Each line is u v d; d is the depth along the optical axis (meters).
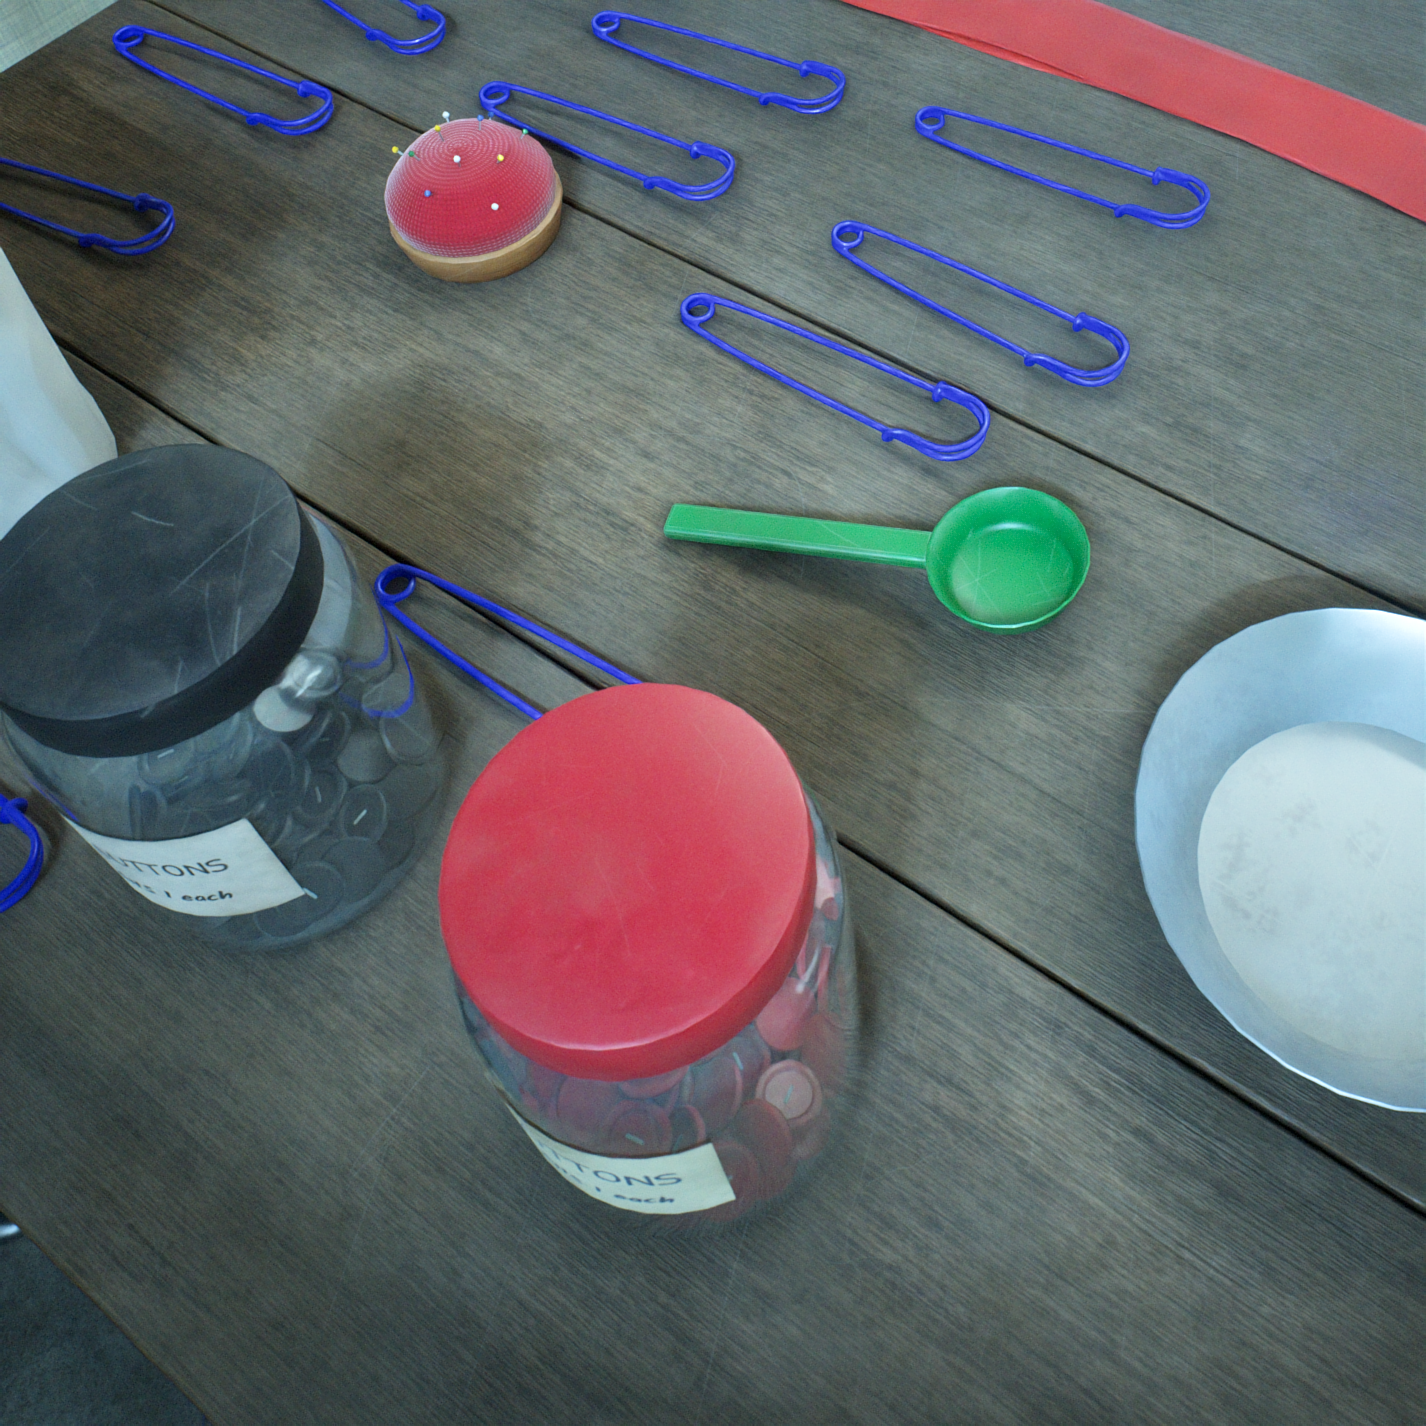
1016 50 0.679
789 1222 0.369
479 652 0.477
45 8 0.773
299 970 0.412
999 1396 0.345
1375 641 0.446
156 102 0.666
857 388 0.549
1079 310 0.573
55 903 0.425
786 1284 0.361
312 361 0.561
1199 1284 0.359
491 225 0.569
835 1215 0.370
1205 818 0.433
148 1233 0.370
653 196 0.620
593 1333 0.354
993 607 0.481
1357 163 0.625
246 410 0.546
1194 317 0.570
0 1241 0.470
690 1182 0.329
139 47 0.693
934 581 0.476
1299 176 0.622
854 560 0.489
